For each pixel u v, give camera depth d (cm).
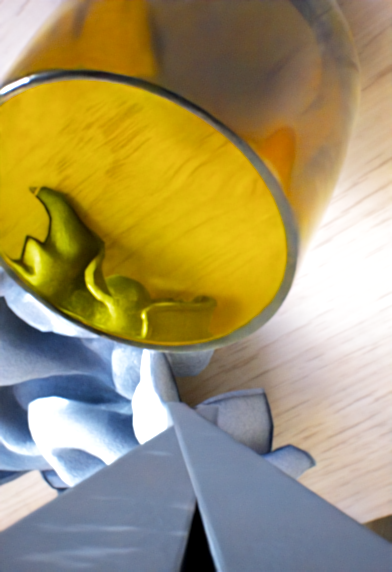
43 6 30.9
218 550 7.5
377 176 31.3
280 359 37.6
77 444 38.1
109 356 38.6
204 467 9.1
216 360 38.7
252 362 38.2
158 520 8.0
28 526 7.7
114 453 37.9
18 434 41.7
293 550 7.6
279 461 34.8
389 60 28.7
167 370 34.0
